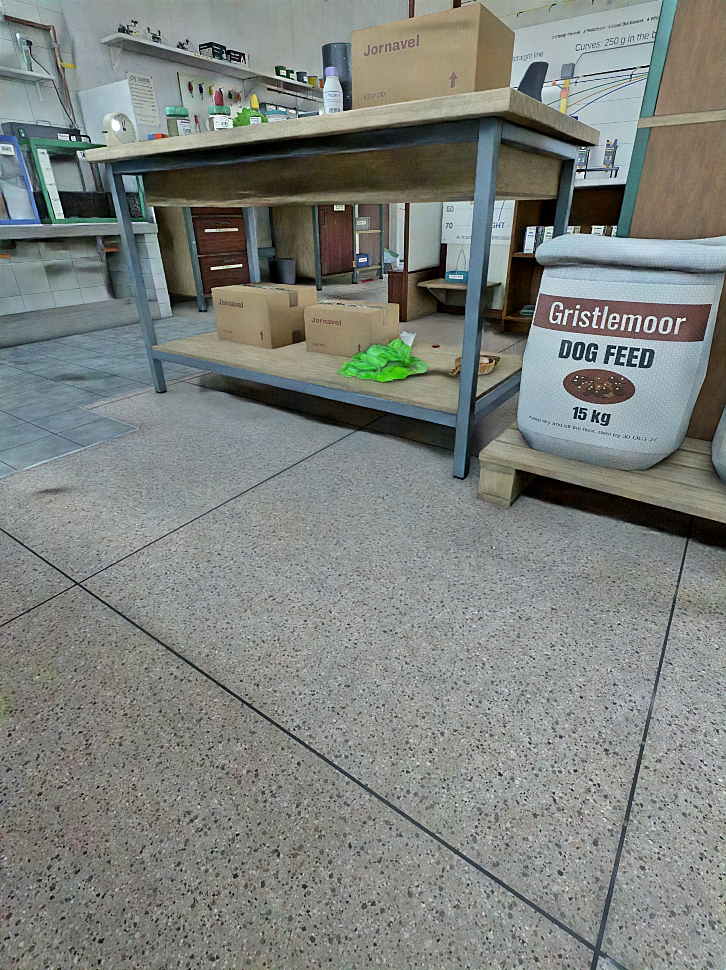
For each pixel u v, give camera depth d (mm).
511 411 1841
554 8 2630
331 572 1024
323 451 1549
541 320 1083
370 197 1309
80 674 802
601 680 780
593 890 538
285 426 1736
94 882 550
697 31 1003
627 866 557
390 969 484
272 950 497
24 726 721
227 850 577
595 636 861
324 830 594
